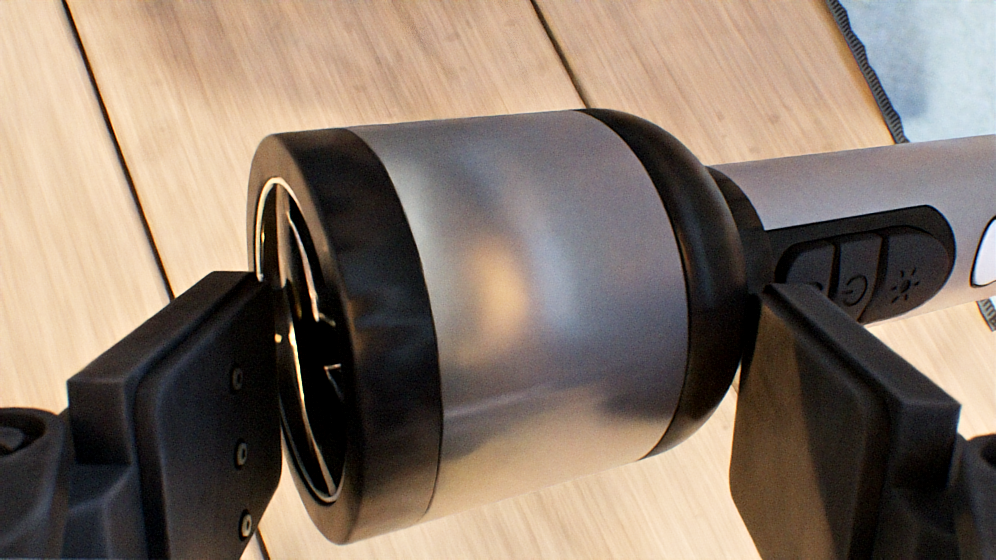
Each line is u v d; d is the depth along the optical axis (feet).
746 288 0.336
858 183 0.417
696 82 0.927
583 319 0.292
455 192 0.287
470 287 0.274
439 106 0.902
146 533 0.249
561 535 0.785
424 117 0.898
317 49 0.914
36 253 0.835
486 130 0.322
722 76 0.930
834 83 0.935
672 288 0.309
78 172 0.861
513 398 0.284
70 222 0.846
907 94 0.923
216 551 0.292
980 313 0.868
